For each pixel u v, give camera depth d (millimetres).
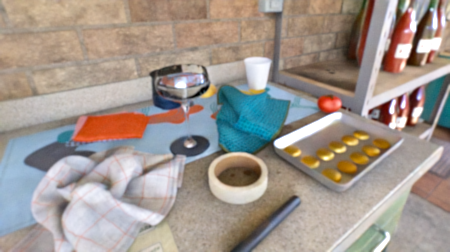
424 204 1448
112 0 578
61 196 344
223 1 751
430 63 1102
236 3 780
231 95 632
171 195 348
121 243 273
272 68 983
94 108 622
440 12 1015
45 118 567
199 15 721
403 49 893
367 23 679
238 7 790
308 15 1002
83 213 273
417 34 1002
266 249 276
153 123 562
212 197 350
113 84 629
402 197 519
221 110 578
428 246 1201
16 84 530
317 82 846
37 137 506
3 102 513
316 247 279
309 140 489
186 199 347
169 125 552
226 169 408
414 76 911
